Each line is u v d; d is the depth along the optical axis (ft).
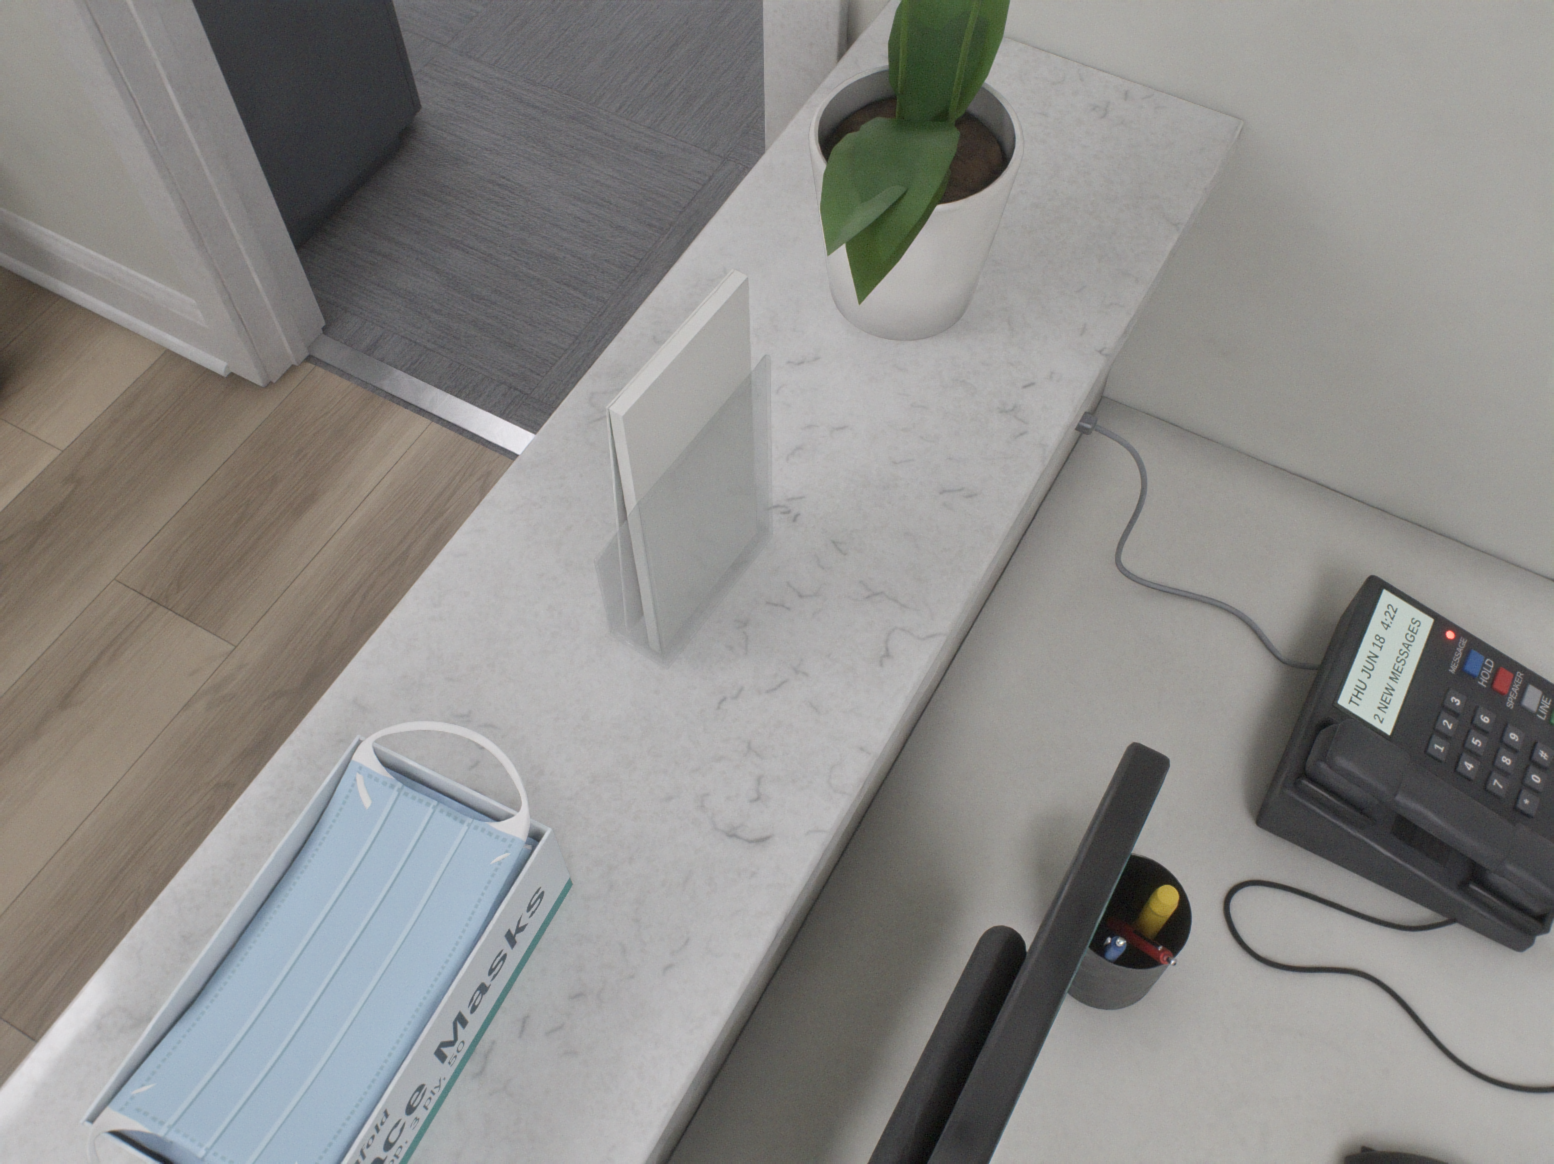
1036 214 3.137
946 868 3.490
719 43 8.764
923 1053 2.040
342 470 7.107
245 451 7.170
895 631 2.595
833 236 2.358
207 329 7.177
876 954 3.381
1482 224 3.203
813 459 2.796
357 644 6.594
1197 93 3.312
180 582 6.772
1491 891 3.292
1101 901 1.928
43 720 6.401
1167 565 3.940
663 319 2.985
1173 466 4.114
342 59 7.546
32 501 7.017
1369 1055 3.258
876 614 2.613
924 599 2.629
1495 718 3.533
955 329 2.967
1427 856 3.336
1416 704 3.501
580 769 2.456
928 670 2.565
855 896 3.455
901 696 2.526
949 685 3.750
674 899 2.336
